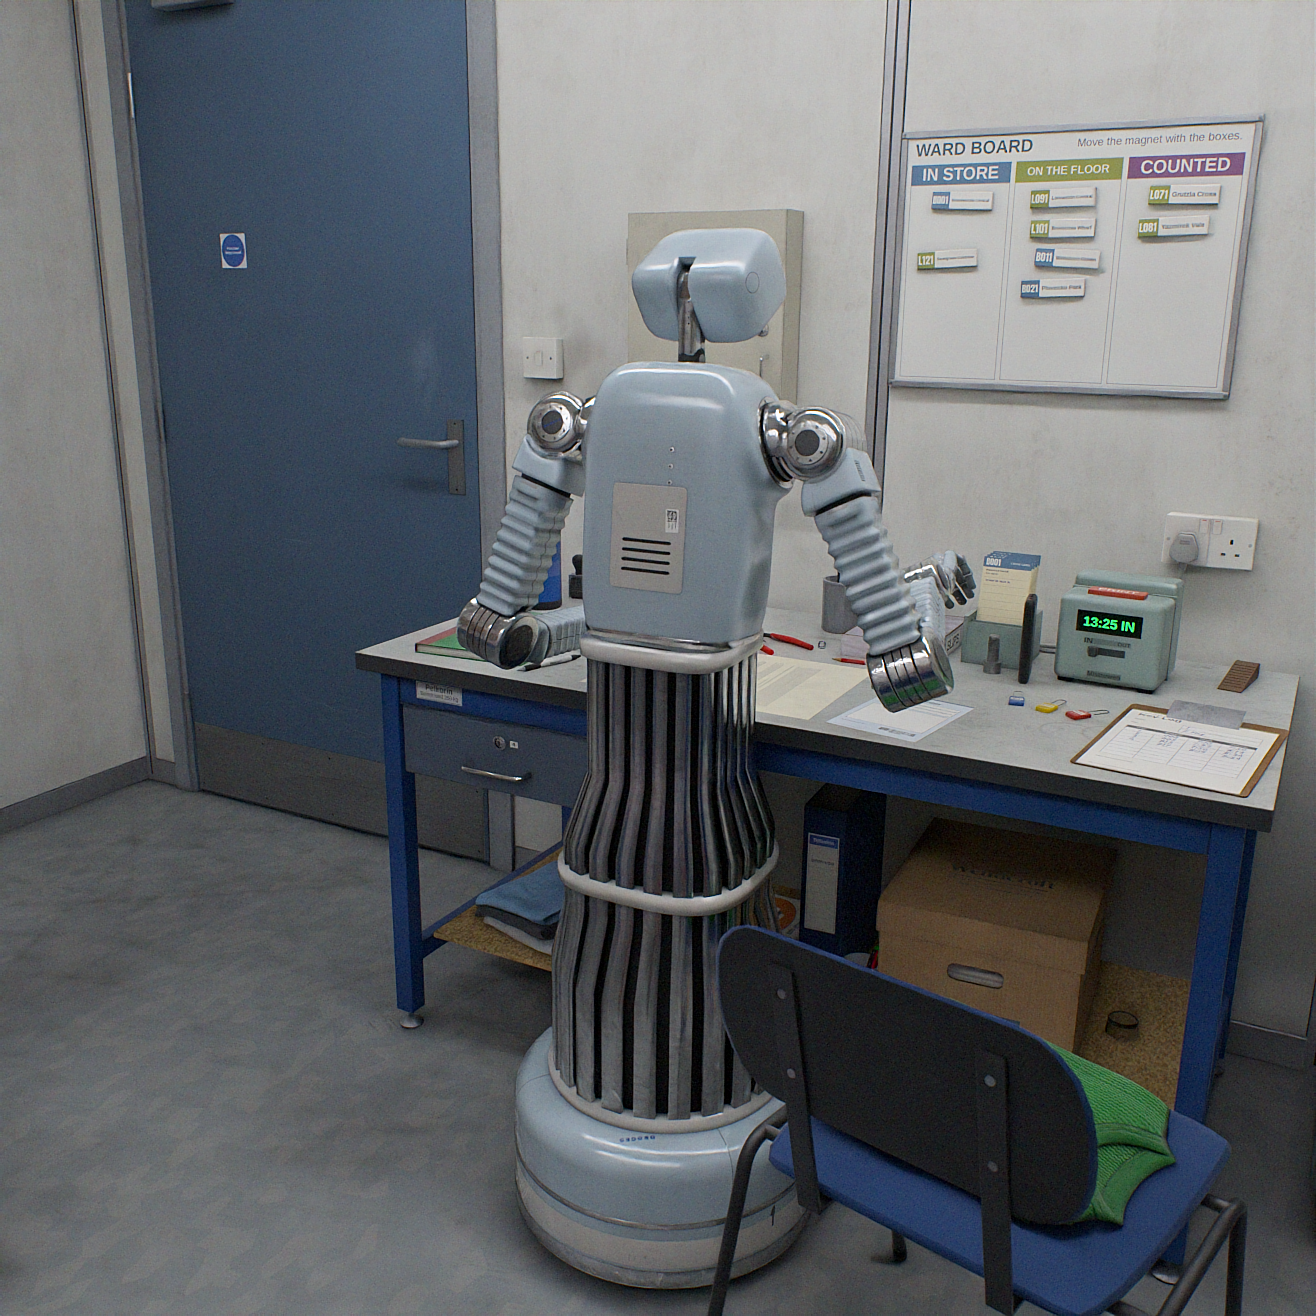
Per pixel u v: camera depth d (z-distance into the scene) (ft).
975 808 6.026
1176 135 6.934
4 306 10.430
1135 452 7.451
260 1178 6.770
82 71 10.641
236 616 11.260
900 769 6.161
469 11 8.801
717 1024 5.820
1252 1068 7.844
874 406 8.111
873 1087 4.020
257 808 11.681
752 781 6.026
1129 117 7.062
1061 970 6.477
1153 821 5.645
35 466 10.872
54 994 8.533
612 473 5.561
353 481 10.268
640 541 5.533
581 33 8.477
